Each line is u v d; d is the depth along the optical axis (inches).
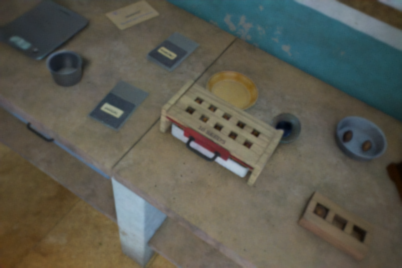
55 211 64.35
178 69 42.01
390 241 32.85
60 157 58.39
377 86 40.84
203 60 43.46
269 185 34.58
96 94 38.22
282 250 31.00
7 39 40.17
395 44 36.70
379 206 34.85
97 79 39.46
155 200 32.44
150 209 44.03
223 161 34.49
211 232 31.09
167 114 33.87
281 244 31.30
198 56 43.75
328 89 43.43
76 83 38.56
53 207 64.72
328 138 38.97
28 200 64.86
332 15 38.29
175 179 33.60
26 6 44.86
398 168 35.73
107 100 37.54
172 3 49.34
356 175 36.62
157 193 32.53
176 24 46.72
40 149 58.75
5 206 63.67
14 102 36.23
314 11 39.08
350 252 31.10
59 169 57.14
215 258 52.26
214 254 52.58
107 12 46.27
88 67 40.31
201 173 34.34
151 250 58.36
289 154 37.03
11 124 60.76
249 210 32.77
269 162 36.12
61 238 61.76
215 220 31.77
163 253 51.74
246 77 41.41
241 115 34.77
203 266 51.37
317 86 43.48
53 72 36.31
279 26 42.64
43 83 38.13
